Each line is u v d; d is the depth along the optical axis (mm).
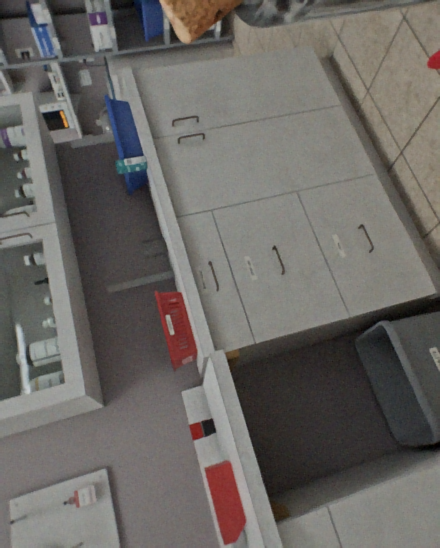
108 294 1693
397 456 1406
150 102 1671
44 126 1770
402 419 1428
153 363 1603
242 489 1097
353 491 1066
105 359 1593
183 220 1479
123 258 1760
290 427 1559
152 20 2861
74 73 3503
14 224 1447
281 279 1424
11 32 3075
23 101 1653
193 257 1426
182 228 1466
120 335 1634
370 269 1470
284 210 1533
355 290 1433
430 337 1299
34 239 1432
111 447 1479
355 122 1827
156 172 1525
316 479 1499
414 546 988
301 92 1765
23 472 1426
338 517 995
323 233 1510
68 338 1313
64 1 2989
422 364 1259
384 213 1566
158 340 1639
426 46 1386
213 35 3115
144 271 1746
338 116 1731
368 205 1574
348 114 1841
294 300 1398
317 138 1677
